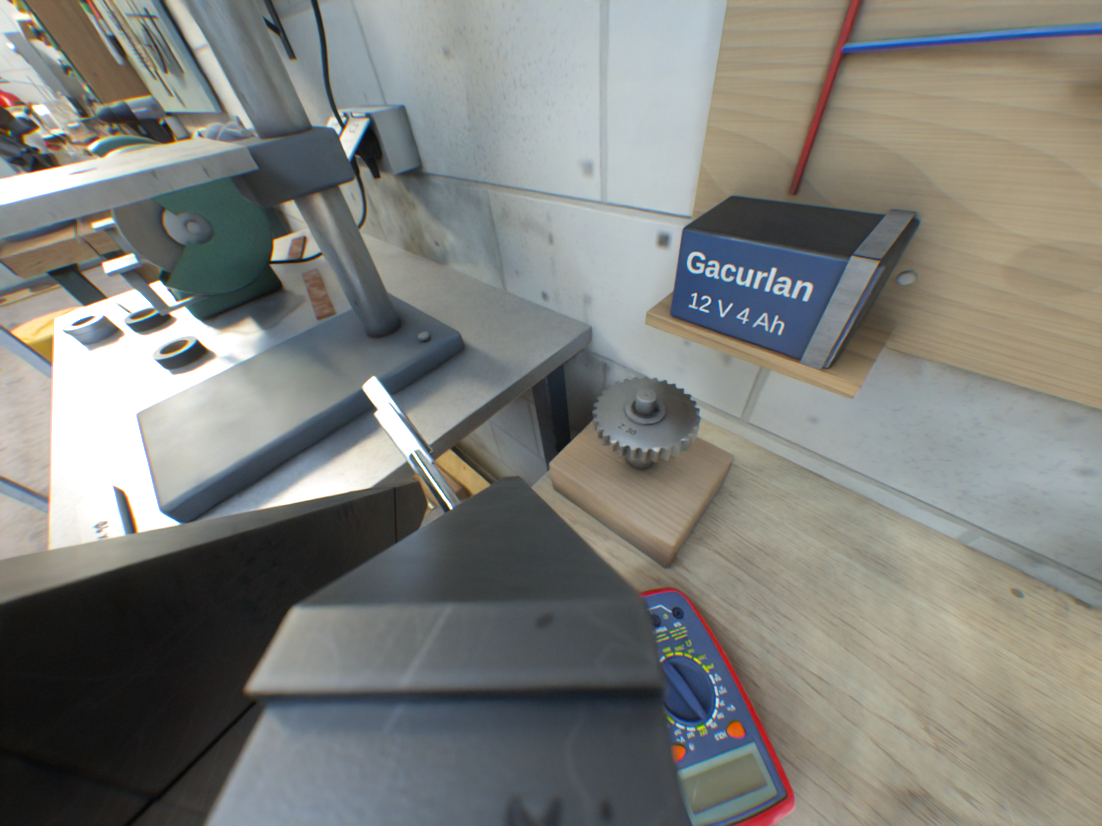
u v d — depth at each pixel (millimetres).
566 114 354
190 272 526
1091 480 246
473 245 591
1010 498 283
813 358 230
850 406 327
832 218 225
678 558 344
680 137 298
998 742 240
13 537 1441
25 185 258
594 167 366
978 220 200
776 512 364
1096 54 153
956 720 249
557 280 499
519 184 448
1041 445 253
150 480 393
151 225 494
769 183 255
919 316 240
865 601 303
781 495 376
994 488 287
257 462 366
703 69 263
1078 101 161
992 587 300
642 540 333
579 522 380
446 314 568
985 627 282
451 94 441
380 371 432
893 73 192
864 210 229
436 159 531
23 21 2031
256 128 329
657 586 329
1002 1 160
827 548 335
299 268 770
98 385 538
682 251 252
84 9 1252
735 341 261
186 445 380
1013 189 186
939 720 250
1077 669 260
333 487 359
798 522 354
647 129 312
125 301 751
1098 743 235
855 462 353
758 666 281
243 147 273
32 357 990
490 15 350
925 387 280
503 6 337
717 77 242
